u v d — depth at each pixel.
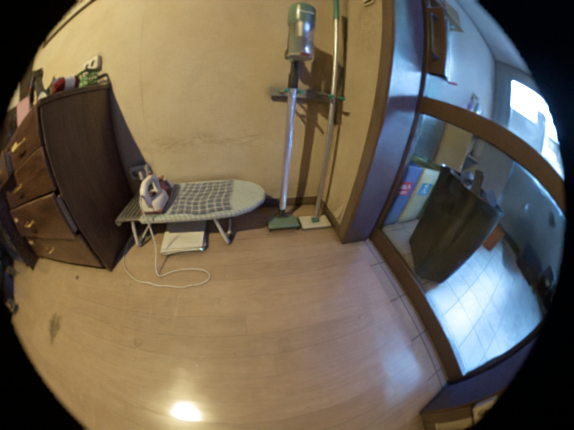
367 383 0.320
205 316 0.504
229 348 0.426
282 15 0.438
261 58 0.567
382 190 0.662
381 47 0.358
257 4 0.385
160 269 0.627
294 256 0.760
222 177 0.889
